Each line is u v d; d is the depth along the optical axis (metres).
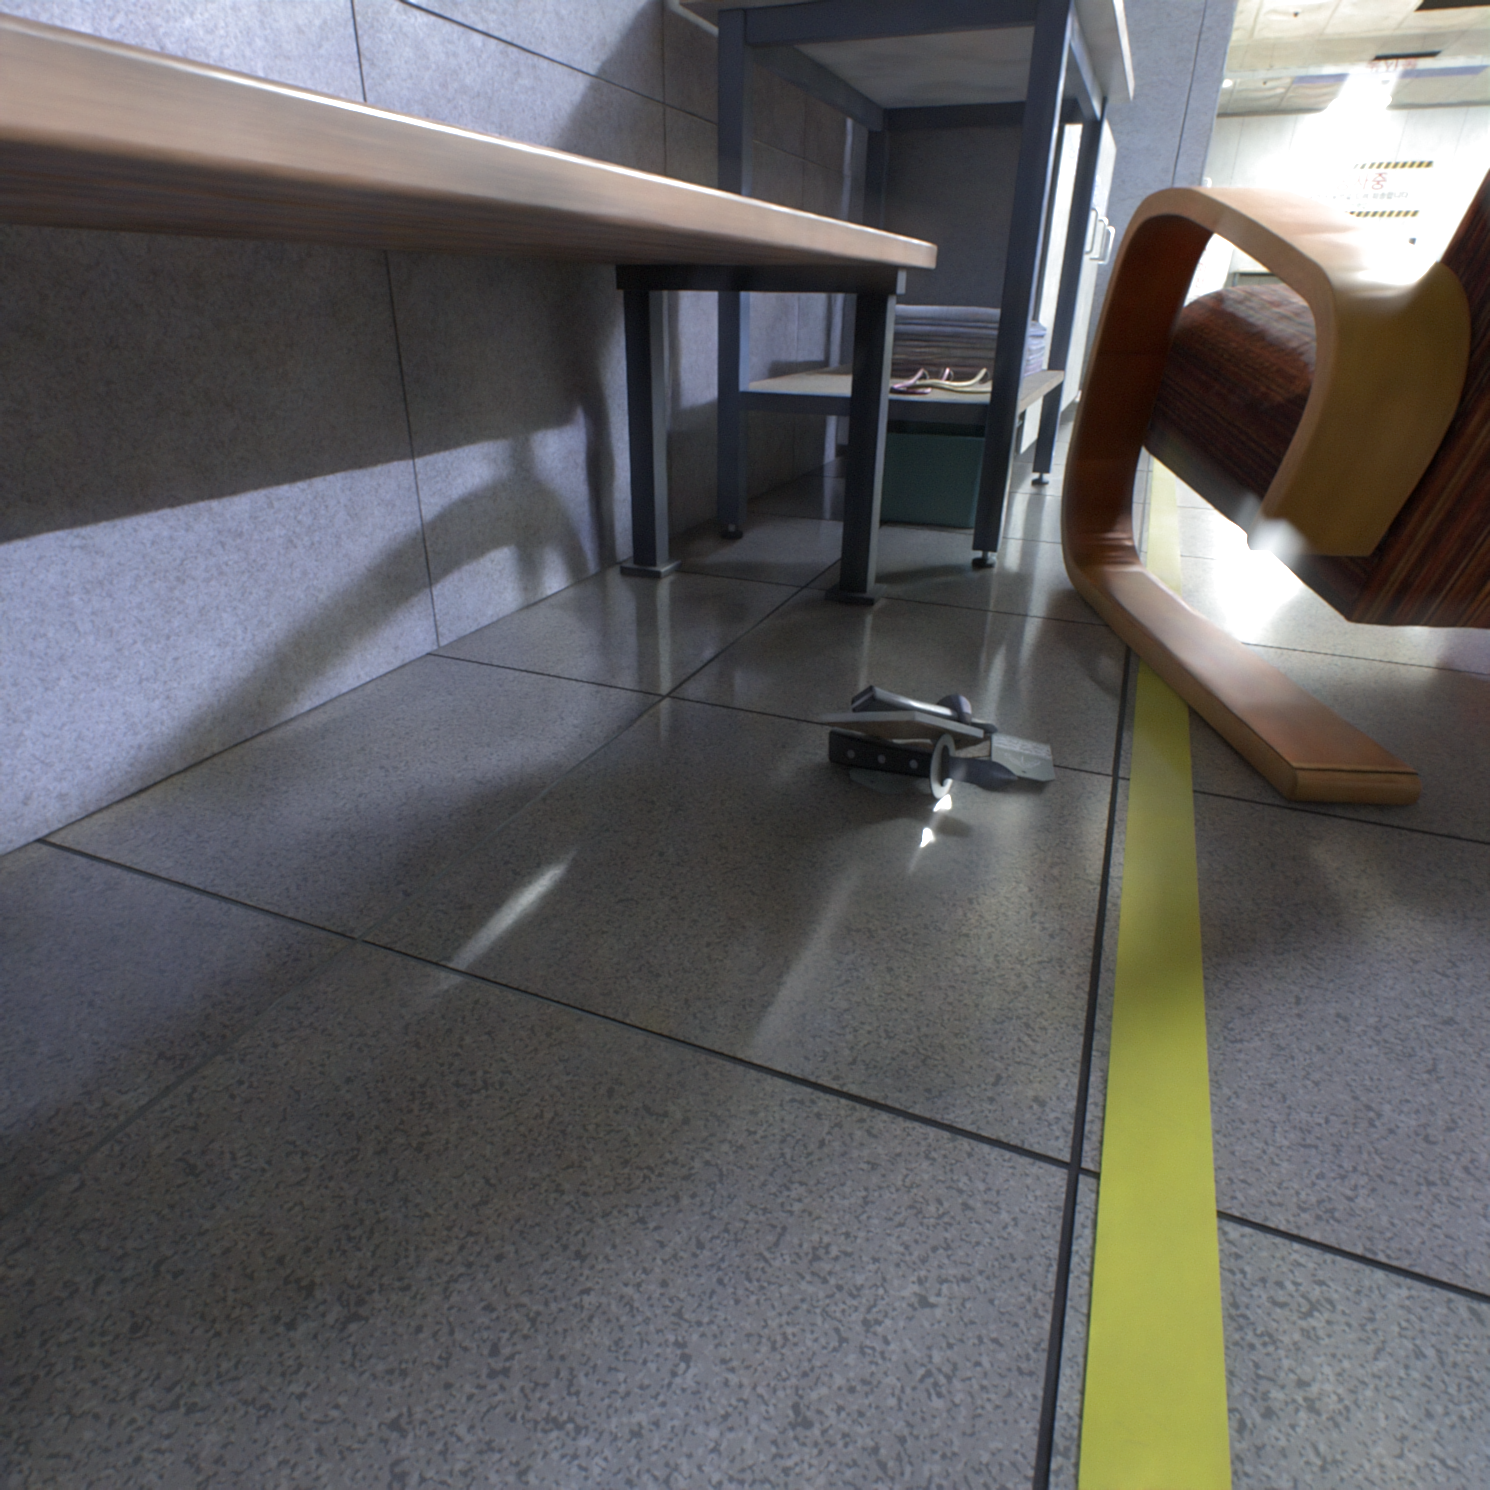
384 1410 0.346
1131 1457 0.335
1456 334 0.695
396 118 0.358
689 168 1.423
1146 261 1.190
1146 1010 0.546
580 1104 0.478
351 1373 0.358
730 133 1.332
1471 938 0.615
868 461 1.193
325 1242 0.406
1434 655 1.112
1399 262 0.731
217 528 0.788
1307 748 0.798
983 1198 0.431
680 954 0.588
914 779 0.802
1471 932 0.620
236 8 0.724
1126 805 0.770
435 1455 0.333
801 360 2.022
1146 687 1.003
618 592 1.295
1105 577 1.282
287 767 0.808
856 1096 0.486
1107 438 1.357
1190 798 0.780
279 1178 0.435
